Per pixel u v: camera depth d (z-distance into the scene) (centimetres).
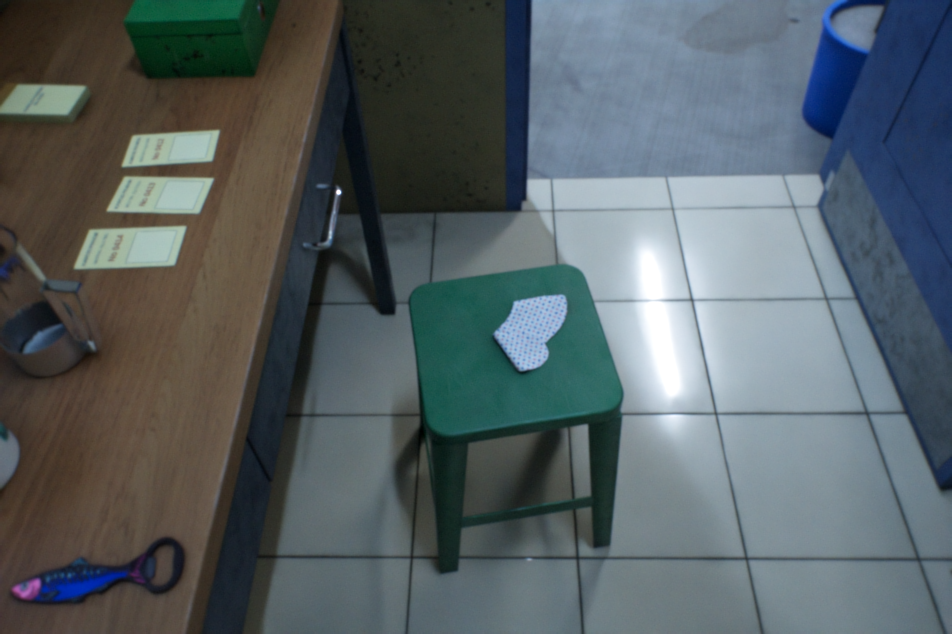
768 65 227.7
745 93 219.6
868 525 138.4
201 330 76.2
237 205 87.5
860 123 165.4
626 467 147.4
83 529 63.4
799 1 249.1
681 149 205.3
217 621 66.0
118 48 109.2
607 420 105.7
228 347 74.8
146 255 82.9
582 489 144.9
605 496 123.3
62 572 60.7
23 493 65.7
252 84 102.4
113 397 71.6
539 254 183.3
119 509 64.5
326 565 137.5
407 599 133.2
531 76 228.8
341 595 134.1
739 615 129.4
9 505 65.1
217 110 99.0
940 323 138.9
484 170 182.7
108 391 72.0
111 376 73.1
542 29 244.6
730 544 137.1
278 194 88.4
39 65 107.2
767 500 142.1
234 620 70.2
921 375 145.4
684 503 142.3
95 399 71.5
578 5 252.8
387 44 156.8
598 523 130.3
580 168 202.1
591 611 130.7
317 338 169.9
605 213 191.2
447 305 116.0
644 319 169.7
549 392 105.5
